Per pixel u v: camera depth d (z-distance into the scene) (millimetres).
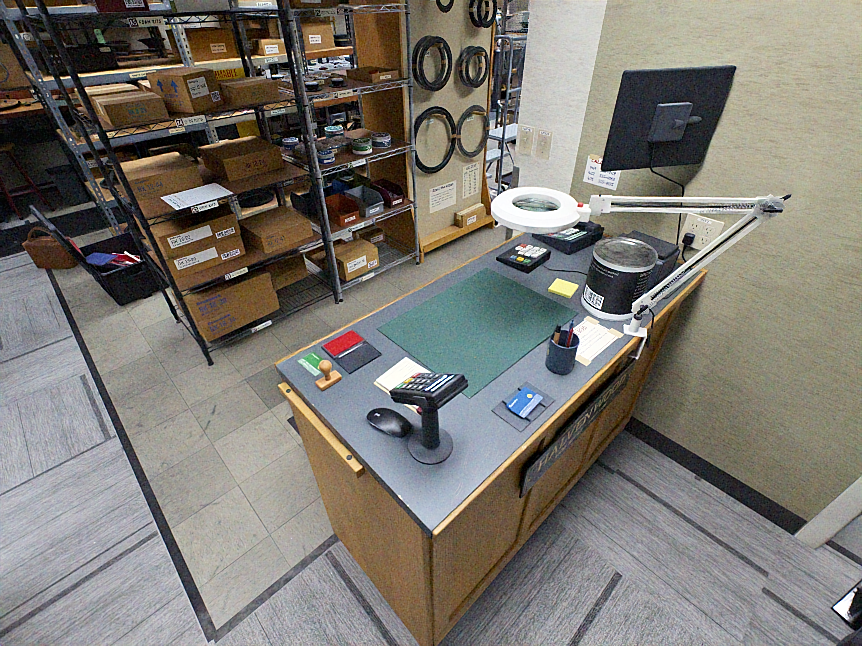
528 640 1434
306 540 1700
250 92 2015
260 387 2352
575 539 1692
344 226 2746
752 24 1141
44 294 3093
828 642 1421
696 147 1307
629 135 1239
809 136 1156
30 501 1842
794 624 1461
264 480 1909
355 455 950
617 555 1643
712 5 1183
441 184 3344
